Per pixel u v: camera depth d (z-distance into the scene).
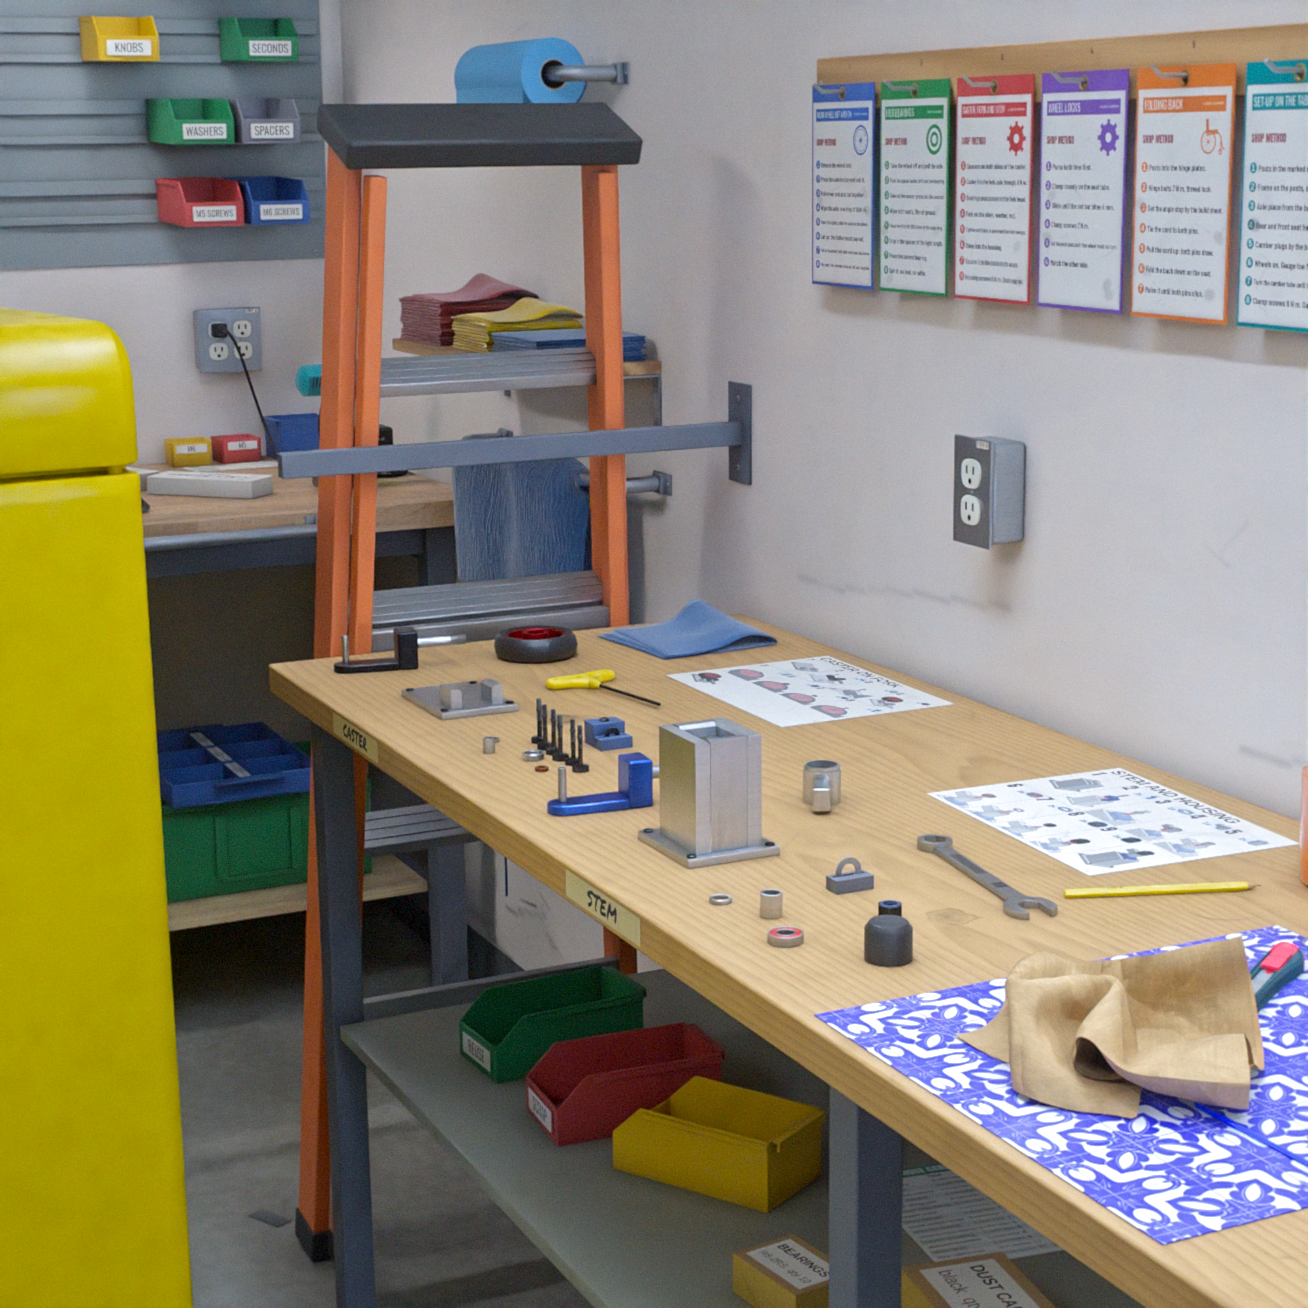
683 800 2.020
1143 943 1.799
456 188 3.872
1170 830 2.088
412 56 3.995
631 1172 2.427
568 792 2.236
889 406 2.704
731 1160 2.349
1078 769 2.295
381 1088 3.721
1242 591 2.172
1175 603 2.263
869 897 1.916
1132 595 2.324
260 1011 4.058
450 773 2.309
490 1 3.659
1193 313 2.155
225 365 4.295
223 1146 3.513
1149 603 2.300
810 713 2.529
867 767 2.312
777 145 2.880
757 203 2.941
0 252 4.128
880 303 2.699
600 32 3.307
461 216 3.865
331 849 2.811
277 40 4.122
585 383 2.982
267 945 4.393
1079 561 2.399
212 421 4.353
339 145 2.743
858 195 2.670
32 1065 2.237
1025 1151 1.430
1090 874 1.966
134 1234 2.316
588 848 2.058
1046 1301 2.029
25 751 2.185
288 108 4.158
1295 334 2.071
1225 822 2.110
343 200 2.781
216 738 4.246
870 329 2.725
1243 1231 1.325
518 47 3.279
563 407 3.562
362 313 2.803
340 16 4.312
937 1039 1.610
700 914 1.879
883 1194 1.698
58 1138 2.261
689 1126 2.369
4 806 2.184
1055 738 2.414
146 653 2.234
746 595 3.078
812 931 1.836
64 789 2.209
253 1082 3.751
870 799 2.200
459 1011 2.889
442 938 3.999
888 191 2.611
